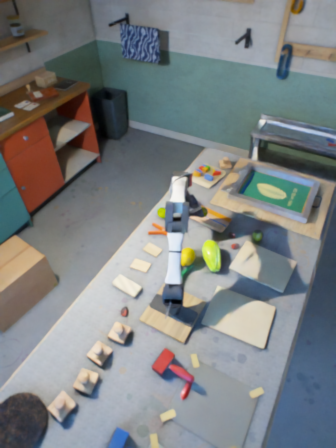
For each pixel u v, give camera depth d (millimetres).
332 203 1783
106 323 1301
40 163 2811
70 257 2677
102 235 2845
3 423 1034
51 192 3059
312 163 3215
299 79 2841
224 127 3525
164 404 1089
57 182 3085
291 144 2944
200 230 1653
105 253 2701
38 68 3054
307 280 1429
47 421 1058
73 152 3573
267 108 3153
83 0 3245
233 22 2798
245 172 1913
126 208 3086
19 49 2818
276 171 1916
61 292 2440
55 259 2664
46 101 2708
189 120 3685
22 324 2259
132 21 3235
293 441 1749
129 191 3263
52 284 2433
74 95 2841
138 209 3073
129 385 1133
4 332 2218
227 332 1253
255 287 1409
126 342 1244
